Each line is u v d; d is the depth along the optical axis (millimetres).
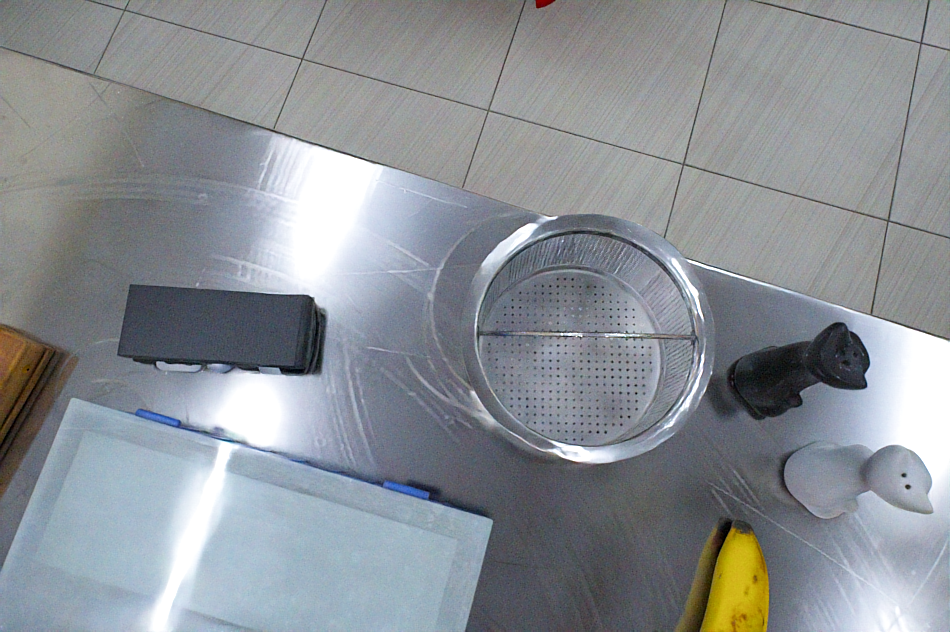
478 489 467
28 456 476
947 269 1273
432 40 1398
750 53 1381
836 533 457
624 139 1342
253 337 464
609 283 498
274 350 462
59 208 518
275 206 516
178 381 487
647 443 388
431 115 1360
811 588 449
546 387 481
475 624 447
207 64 1393
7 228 515
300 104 1369
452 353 488
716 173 1325
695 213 1305
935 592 448
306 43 1401
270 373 481
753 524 459
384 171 521
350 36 1403
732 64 1376
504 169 1331
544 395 480
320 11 1418
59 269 507
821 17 1399
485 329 491
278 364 460
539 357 486
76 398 485
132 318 465
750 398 463
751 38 1389
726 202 1309
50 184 523
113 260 508
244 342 463
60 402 484
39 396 486
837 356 378
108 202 519
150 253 509
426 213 513
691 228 1298
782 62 1375
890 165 1322
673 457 470
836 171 1320
